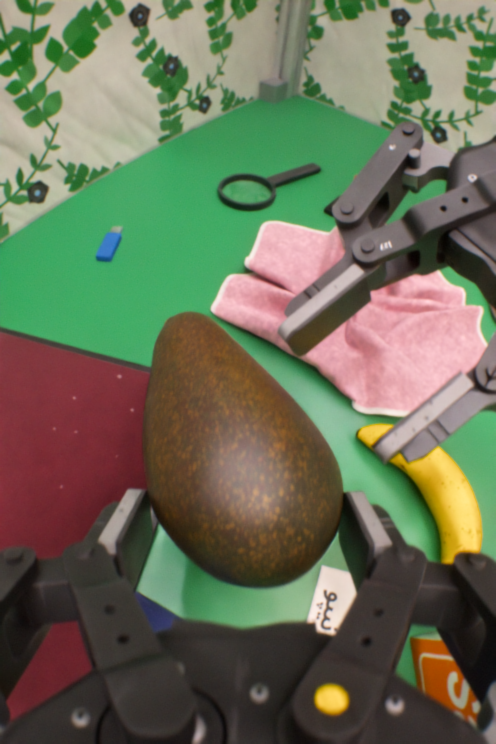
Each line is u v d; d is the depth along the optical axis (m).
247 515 0.116
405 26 0.507
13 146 0.386
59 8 0.317
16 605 0.092
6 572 0.089
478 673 0.077
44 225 0.468
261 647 0.074
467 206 0.129
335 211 0.152
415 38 0.513
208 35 0.498
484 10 0.421
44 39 0.330
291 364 0.386
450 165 0.145
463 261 0.141
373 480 0.333
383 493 0.327
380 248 0.142
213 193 0.515
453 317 0.406
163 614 0.266
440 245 0.152
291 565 0.120
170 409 0.139
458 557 0.099
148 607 0.268
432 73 0.540
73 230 0.465
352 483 0.331
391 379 0.365
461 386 0.122
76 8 0.331
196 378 0.143
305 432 0.135
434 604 0.095
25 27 0.305
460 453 0.349
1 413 0.327
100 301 0.410
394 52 0.550
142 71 0.458
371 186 0.150
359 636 0.069
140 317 0.403
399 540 0.117
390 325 0.416
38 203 0.463
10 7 0.279
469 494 0.290
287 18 0.575
